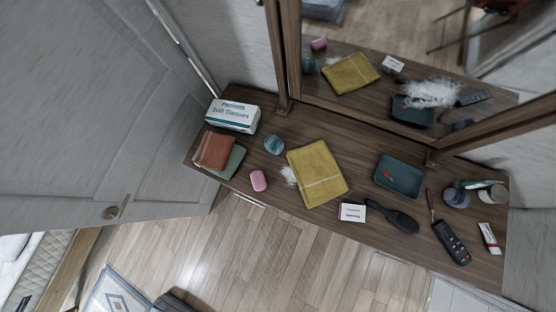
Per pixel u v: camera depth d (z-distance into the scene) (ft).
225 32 1.758
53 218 1.425
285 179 2.147
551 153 1.315
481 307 3.363
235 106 2.282
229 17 1.544
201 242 4.681
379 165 2.033
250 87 2.730
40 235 3.232
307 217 1.981
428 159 1.947
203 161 2.136
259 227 4.648
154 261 4.642
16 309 3.068
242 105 2.273
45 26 1.049
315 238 4.396
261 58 1.970
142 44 1.806
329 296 3.910
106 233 5.082
